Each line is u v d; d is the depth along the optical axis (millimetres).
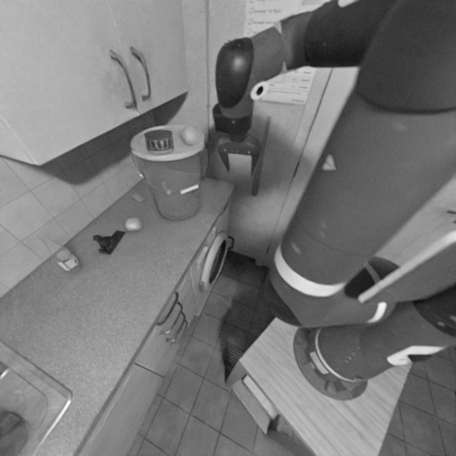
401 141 131
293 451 692
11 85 395
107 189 1083
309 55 357
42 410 669
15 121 417
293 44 384
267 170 1192
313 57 352
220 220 1265
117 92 614
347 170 164
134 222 960
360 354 414
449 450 1088
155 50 701
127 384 746
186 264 859
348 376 461
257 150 569
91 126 570
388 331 344
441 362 1363
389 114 131
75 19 460
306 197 217
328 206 189
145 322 697
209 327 1532
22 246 784
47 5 409
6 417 642
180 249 915
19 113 419
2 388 710
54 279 816
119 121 652
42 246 855
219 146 599
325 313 325
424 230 1068
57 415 533
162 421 1178
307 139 990
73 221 954
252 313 1601
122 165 1129
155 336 863
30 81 420
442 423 1160
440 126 117
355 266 219
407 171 137
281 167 1143
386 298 271
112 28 543
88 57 509
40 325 694
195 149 773
